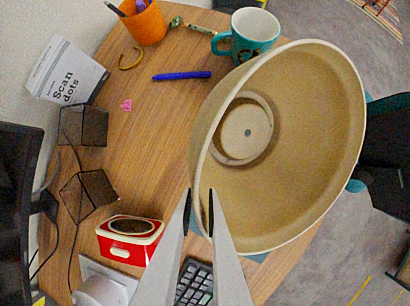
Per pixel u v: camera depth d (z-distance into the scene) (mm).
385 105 236
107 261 295
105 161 307
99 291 232
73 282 303
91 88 290
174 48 307
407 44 871
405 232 787
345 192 917
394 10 892
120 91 312
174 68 304
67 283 305
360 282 817
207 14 306
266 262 265
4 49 136
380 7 921
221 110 59
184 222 76
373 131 294
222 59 296
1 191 114
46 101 279
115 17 340
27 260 159
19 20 135
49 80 189
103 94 317
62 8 198
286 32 1024
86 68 249
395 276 652
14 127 119
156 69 307
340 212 911
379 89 916
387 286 749
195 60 301
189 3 610
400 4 880
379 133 274
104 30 336
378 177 302
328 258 891
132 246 204
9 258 123
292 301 888
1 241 112
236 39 213
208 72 285
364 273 822
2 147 108
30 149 149
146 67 310
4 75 157
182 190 289
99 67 277
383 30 919
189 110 296
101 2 271
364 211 882
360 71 945
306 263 910
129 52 317
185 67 302
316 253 908
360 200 895
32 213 254
